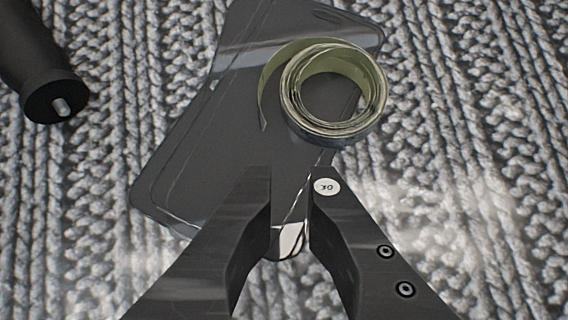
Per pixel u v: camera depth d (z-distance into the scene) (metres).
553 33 0.256
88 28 0.261
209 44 0.256
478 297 0.206
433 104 0.241
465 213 0.220
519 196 0.222
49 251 0.216
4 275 0.212
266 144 0.233
